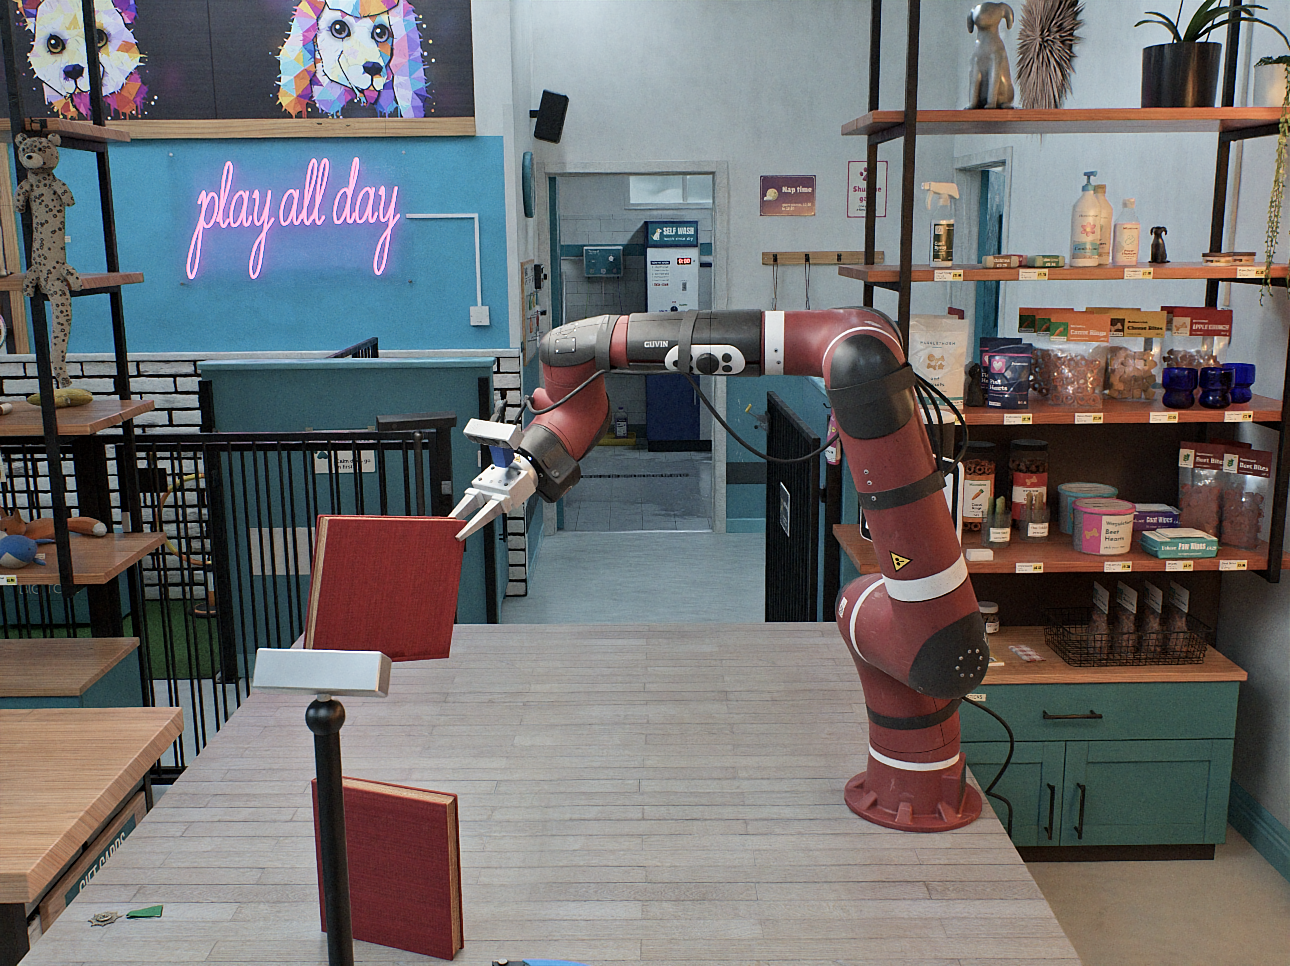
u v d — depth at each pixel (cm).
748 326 166.6
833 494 373.3
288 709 232.0
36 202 295.7
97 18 550.1
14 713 216.4
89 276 318.2
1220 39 374.2
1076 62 494.6
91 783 188.7
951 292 690.5
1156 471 369.9
